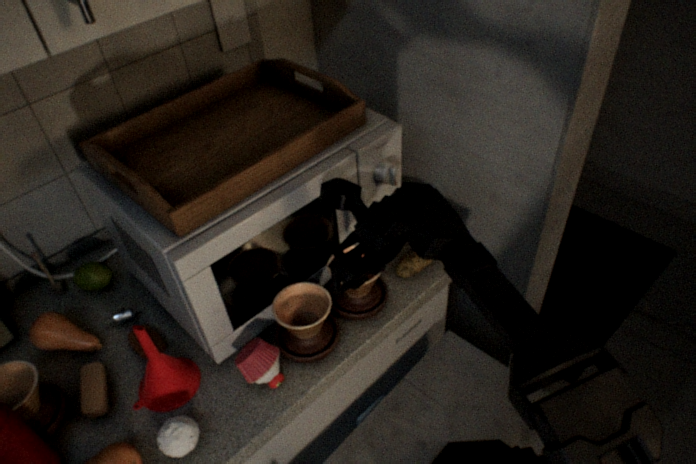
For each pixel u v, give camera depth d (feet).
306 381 2.800
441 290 3.488
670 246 7.259
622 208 7.874
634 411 1.532
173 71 3.493
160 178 2.707
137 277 3.325
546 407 1.529
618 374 1.589
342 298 3.071
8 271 3.362
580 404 1.541
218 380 2.847
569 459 1.462
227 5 3.503
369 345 2.987
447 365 3.311
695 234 7.385
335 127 2.825
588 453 1.471
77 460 2.581
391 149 3.020
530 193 3.416
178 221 2.355
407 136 3.996
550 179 3.228
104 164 2.638
